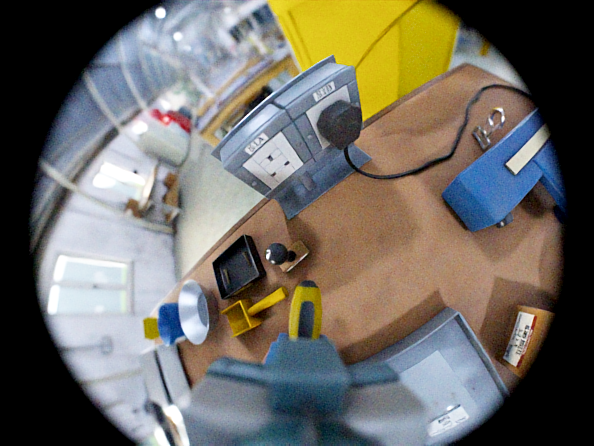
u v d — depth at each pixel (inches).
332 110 4.85
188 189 113.17
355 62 15.31
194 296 13.75
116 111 72.31
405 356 5.62
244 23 25.31
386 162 8.85
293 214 10.98
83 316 29.83
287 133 5.53
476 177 4.28
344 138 5.84
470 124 6.28
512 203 3.28
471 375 3.57
